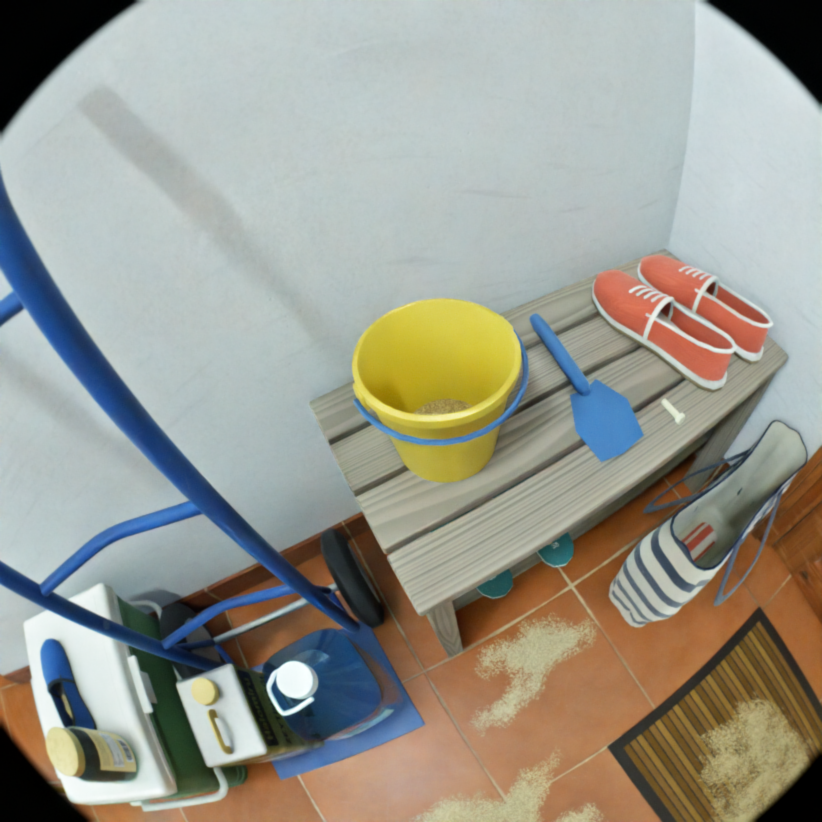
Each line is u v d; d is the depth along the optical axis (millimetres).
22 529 507
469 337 508
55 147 245
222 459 649
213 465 647
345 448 575
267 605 917
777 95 362
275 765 705
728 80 427
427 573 476
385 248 533
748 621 748
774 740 565
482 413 405
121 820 578
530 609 860
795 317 573
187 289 441
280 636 875
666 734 654
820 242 452
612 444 533
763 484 730
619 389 580
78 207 305
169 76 264
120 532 384
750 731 600
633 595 704
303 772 697
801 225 472
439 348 531
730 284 689
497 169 513
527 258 653
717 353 512
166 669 676
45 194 271
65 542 579
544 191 570
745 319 542
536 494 512
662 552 586
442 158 471
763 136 442
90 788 398
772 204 507
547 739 703
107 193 315
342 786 682
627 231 707
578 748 681
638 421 549
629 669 756
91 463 518
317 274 515
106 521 603
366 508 526
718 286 613
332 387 659
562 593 869
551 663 790
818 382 573
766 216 532
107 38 196
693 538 815
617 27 385
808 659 652
